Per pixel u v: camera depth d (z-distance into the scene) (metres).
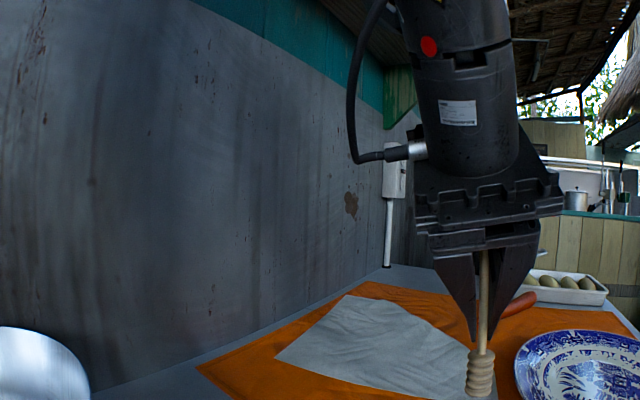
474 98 0.112
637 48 1.835
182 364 0.263
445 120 0.126
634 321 1.161
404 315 0.401
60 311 0.157
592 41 1.983
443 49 0.107
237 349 0.313
